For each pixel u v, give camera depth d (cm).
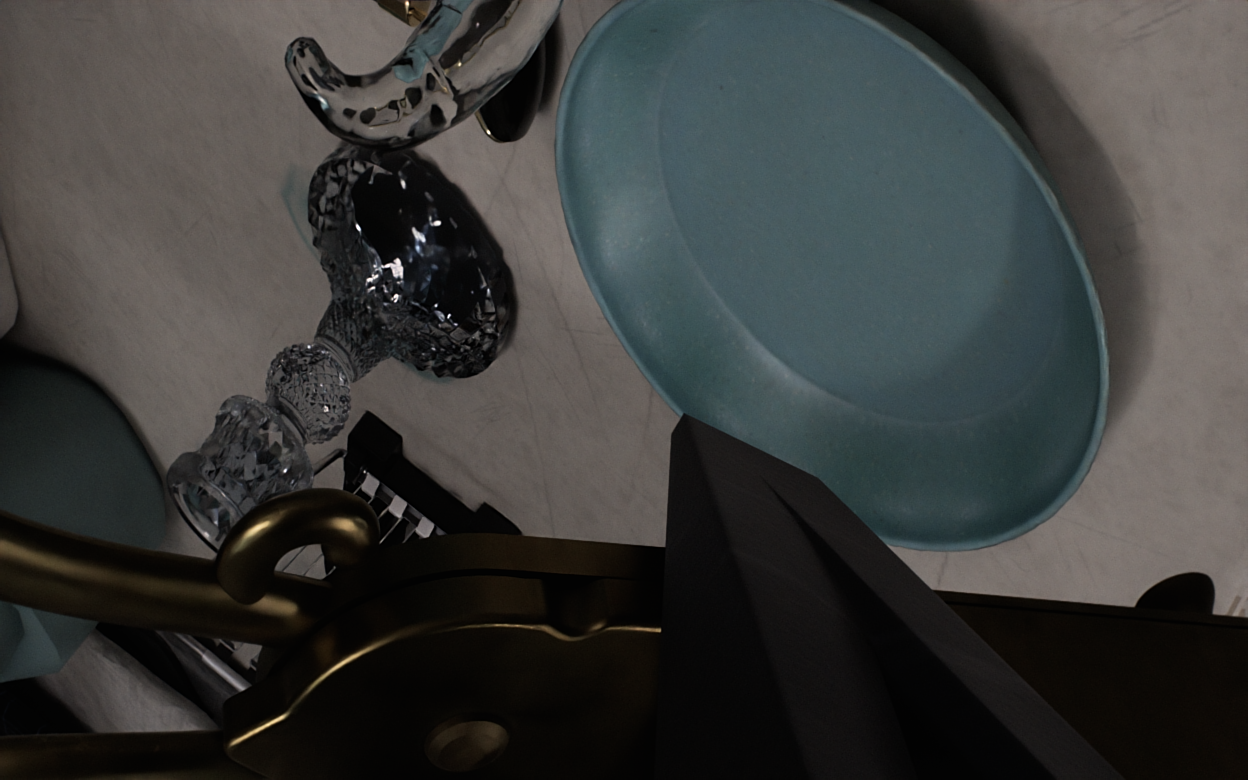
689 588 8.8
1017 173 38.0
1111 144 36.9
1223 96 34.7
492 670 9.6
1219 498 41.2
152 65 57.2
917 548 44.3
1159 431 41.0
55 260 70.3
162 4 54.7
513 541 9.6
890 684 8.7
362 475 62.2
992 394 42.6
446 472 62.2
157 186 61.9
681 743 8.0
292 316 61.9
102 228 66.3
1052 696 10.5
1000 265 39.9
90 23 57.9
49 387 74.1
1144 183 37.0
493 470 60.2
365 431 62.3
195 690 85.2
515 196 50.0
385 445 62.1
